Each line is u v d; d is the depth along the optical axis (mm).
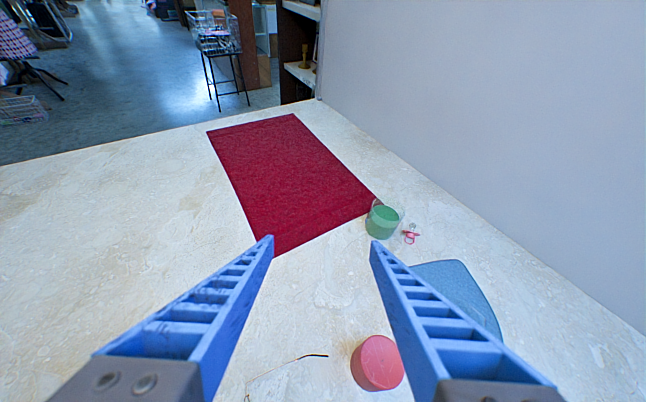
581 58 426
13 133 2164
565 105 465
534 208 573
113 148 791
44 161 723
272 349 427
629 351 469
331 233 615
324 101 1149
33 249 525
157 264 522
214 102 2870
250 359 415
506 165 590
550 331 485
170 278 503
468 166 671
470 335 71
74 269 501
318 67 1058
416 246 606
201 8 3353
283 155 826
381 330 463
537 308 516
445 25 589
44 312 442
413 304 80
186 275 510
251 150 833
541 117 501
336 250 581
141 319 445
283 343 435
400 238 620
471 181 680
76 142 2140
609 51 398
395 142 866
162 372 53
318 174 769
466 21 550
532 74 488
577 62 431
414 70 701
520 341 467
